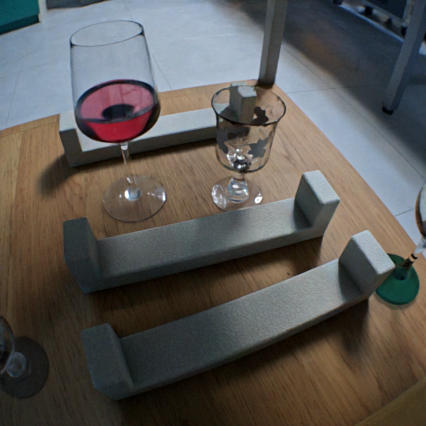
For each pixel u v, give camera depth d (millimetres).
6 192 453
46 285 361
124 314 346
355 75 1290
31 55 1351
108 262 356
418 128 1060
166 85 1130
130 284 371
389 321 349
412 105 1172
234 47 1385
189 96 637
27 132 552
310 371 313
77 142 461
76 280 333
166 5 1833
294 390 300
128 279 360
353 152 933
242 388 301
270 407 288
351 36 1652
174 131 514
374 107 1122
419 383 279
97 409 276
